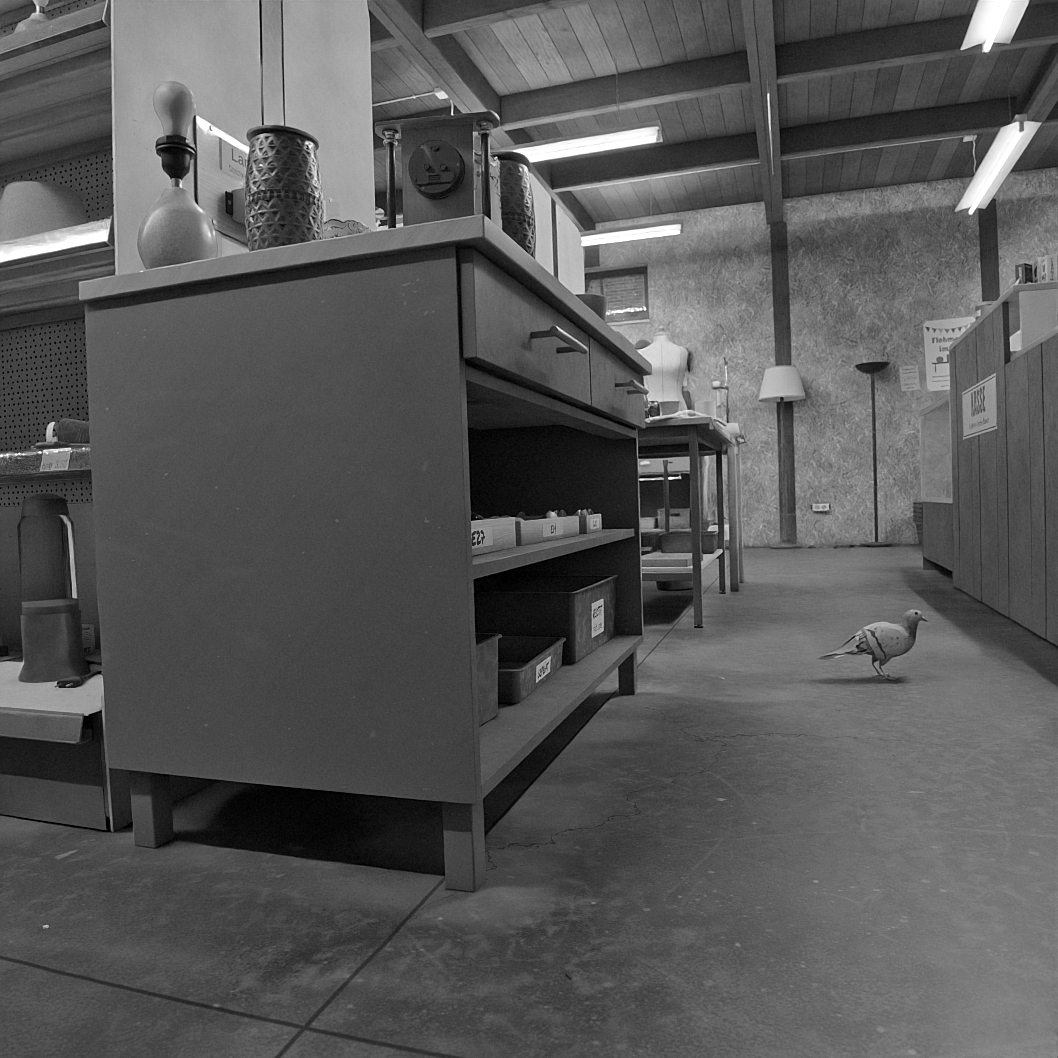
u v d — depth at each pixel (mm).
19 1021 738
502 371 1048
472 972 815
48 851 1134
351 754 1008
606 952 844
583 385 1413
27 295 1598
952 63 4833
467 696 956
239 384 1035
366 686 997
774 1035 696
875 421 6778
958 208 6007
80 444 1323
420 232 937
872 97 5274
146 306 1076
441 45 4286
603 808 1250
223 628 1059
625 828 1170
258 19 1566
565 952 847
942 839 1078
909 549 6337
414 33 4050
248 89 1537
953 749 1452
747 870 1019
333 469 998
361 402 982
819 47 4555
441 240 930
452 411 946
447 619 959
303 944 877
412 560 970
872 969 787
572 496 2044
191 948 871
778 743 1541
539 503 2071
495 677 1276
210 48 1431
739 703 1852
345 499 994
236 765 1063
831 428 7106
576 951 848
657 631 2900
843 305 7028
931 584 3978
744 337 7300
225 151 1464
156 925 922
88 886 1023
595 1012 742
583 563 2043
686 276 7433
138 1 1263
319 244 979
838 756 1448
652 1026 718
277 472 1023
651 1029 713
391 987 792
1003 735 1518
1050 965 771
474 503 2126
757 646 2539
